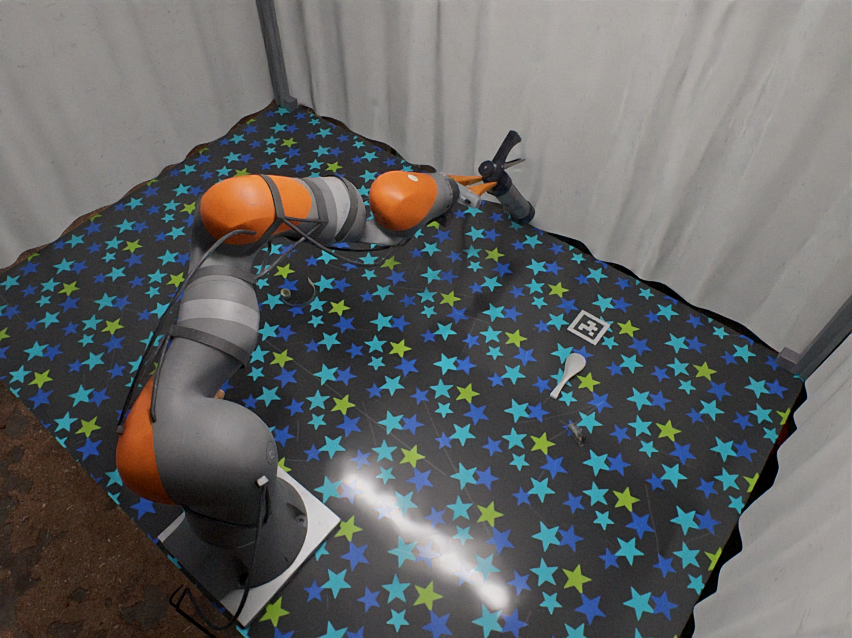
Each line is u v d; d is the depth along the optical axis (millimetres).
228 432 930
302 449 1401
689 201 1478
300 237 1177
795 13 1097
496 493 1334
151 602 1902
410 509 1313
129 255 1781
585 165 1614
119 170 1895
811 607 700
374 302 1667
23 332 1610
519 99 1613
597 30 1347
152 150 1948
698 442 1405
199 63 1914
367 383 1509
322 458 1387
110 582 1938
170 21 1774
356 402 1476
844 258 1300
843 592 648
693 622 1857
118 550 2001
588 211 1713
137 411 952
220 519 1045
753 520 1224
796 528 963
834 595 664
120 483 1351
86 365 1545
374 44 1830
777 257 1425
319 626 1172
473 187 1488
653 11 1254
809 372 1482
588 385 1502
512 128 1689
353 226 1231
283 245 1802
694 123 1342
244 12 1961
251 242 1091
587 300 1667
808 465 1056
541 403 1471
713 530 1280
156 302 1671
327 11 1872
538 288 1694
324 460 1384
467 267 1744
